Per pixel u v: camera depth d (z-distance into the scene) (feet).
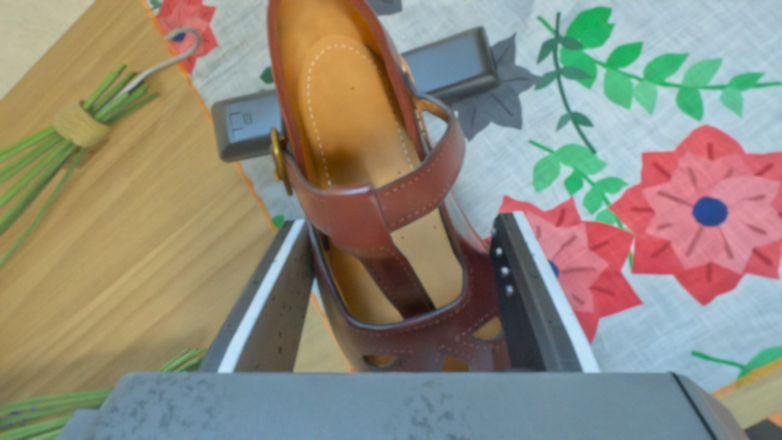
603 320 0.544
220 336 0.245
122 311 0.798
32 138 0.719
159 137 0.806
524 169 0.591
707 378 0.505
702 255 0.517
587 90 0.574
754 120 0.512
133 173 0.819
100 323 0.812
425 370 0.349
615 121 0.560
